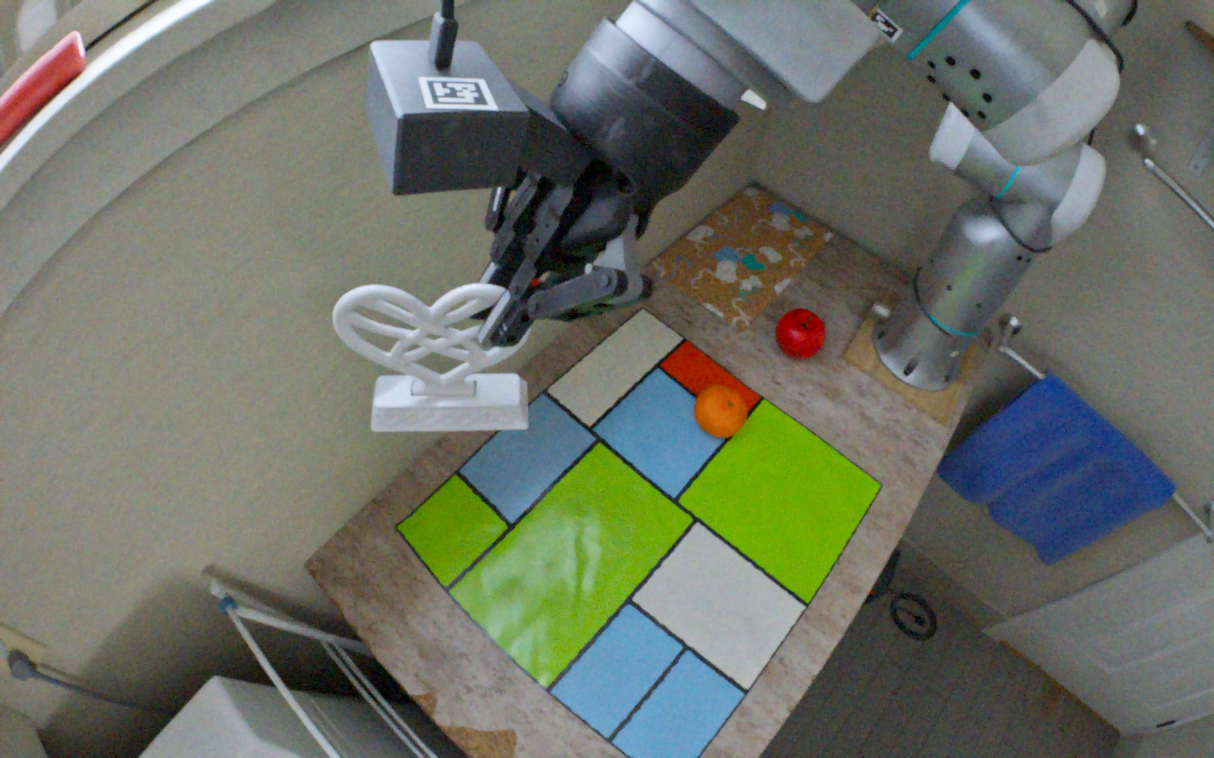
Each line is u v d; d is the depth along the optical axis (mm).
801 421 746
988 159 491
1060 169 449
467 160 172
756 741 528
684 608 605
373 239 430
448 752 773
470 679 548
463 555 622
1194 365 583
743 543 650
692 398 755
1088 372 761
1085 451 761
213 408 380
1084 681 1201
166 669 454
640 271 877
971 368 817
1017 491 935
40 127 129
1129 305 637
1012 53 193
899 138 768
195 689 516
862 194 888
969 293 623
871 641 1407
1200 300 525
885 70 705
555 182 227
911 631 1417
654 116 196
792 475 701
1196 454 645
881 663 1373
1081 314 715
